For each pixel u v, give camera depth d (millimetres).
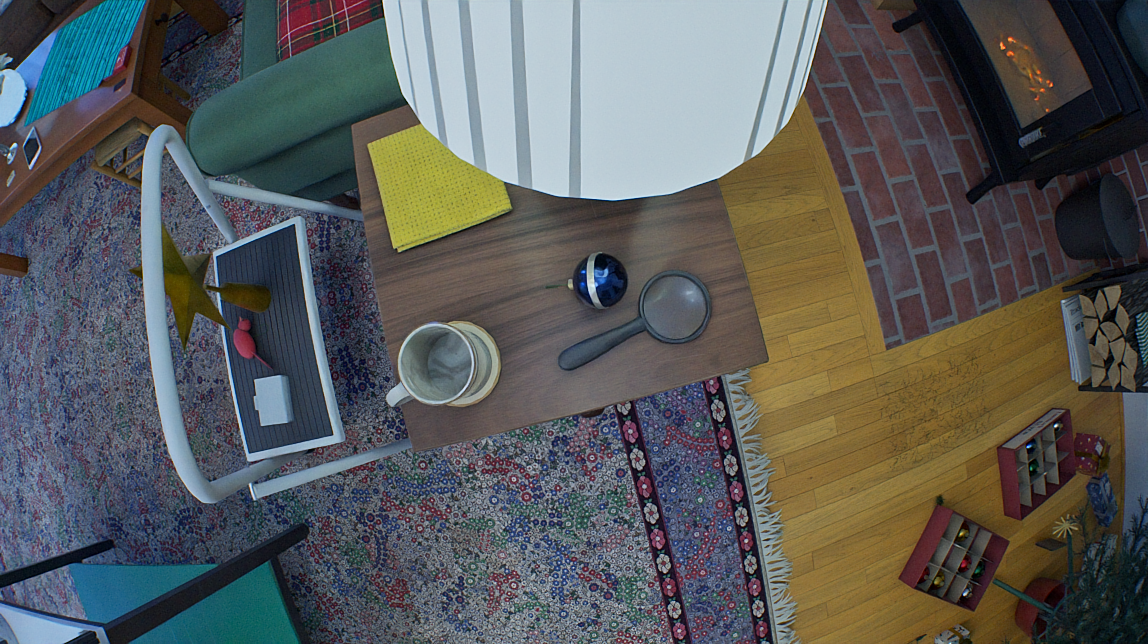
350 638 1168
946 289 1219
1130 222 935
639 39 192
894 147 1245
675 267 602
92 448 1206
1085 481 1169
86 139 894
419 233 596
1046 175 1035
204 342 1223
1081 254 1143
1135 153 904
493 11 187
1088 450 1093
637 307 599
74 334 1232
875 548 1176
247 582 960
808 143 1245
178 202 1251
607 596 1174
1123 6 460
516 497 1191
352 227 1237
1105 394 1187
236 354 743
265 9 801
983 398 1196
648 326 584
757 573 1173
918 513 1179
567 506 1189
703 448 1195
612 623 1169
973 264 1222
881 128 1248
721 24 189
